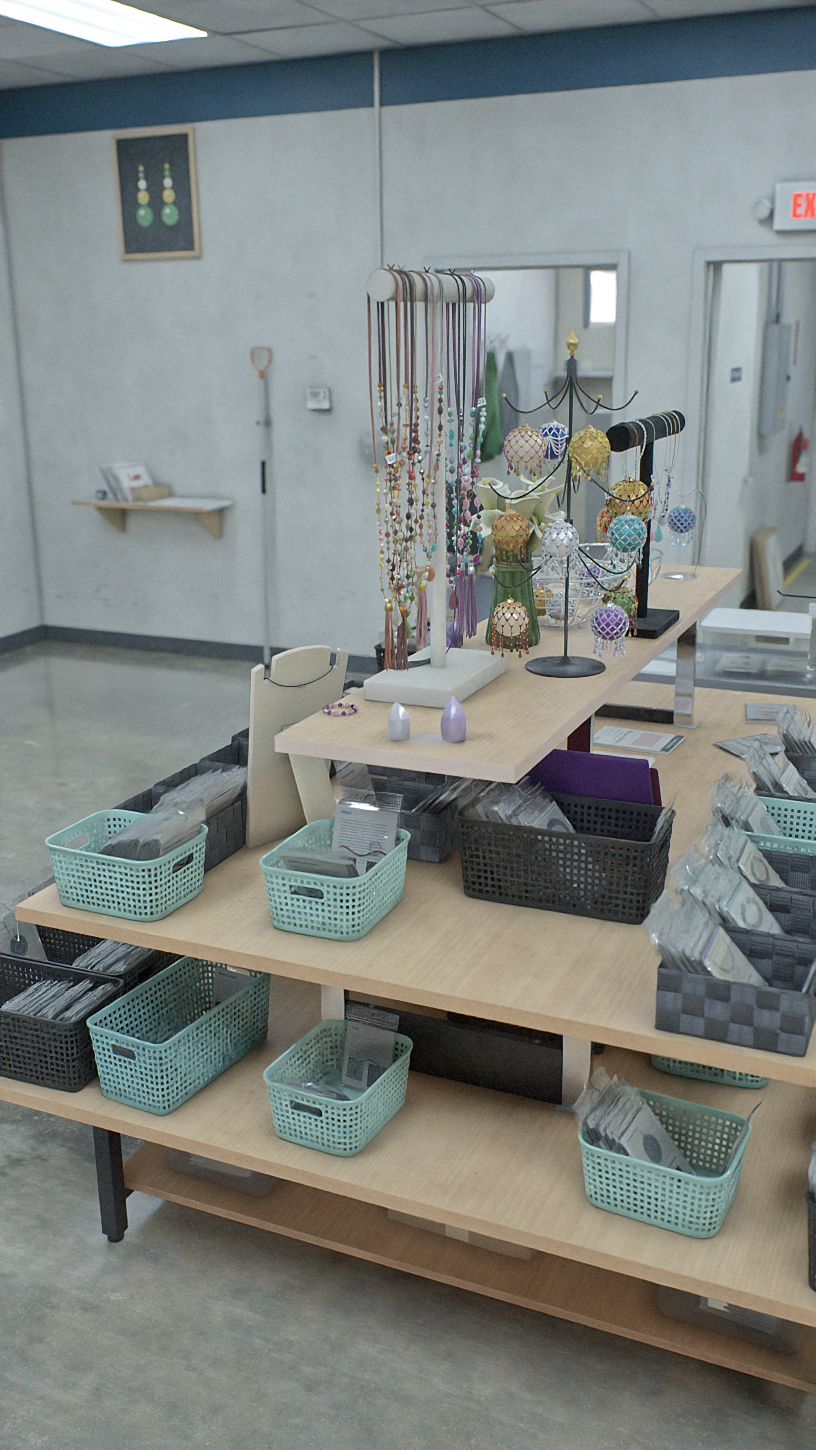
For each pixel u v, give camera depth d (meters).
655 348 6.101
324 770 2.454
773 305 8.166
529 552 2.587
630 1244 1.968
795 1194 2.076
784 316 8.719
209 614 7.508
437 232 6.378
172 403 7.240
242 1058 2.482
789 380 8.430
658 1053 1.824
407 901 2.258
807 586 9.379
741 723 3.229
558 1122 2.270
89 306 7.294
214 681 7.075
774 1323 2.278
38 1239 2.758
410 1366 2.409
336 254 6.620
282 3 5.342
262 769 2.431
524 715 2.171
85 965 2.554
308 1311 2.546
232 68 6.586
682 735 3.142
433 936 2.128
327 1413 2.307
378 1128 2.239
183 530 7.430
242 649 7.475
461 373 9.461
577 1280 2.431
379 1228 2.578
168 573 7.549
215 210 6.829
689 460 6.161
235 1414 2.308
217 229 6.852
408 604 6.973
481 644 2.654
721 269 6.021
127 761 5.789
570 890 2.182
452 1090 2.369
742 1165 2.072
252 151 6.659
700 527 6.371
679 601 3.036
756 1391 2.342
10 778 5.590
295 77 6.465
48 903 2.269
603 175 5.993
